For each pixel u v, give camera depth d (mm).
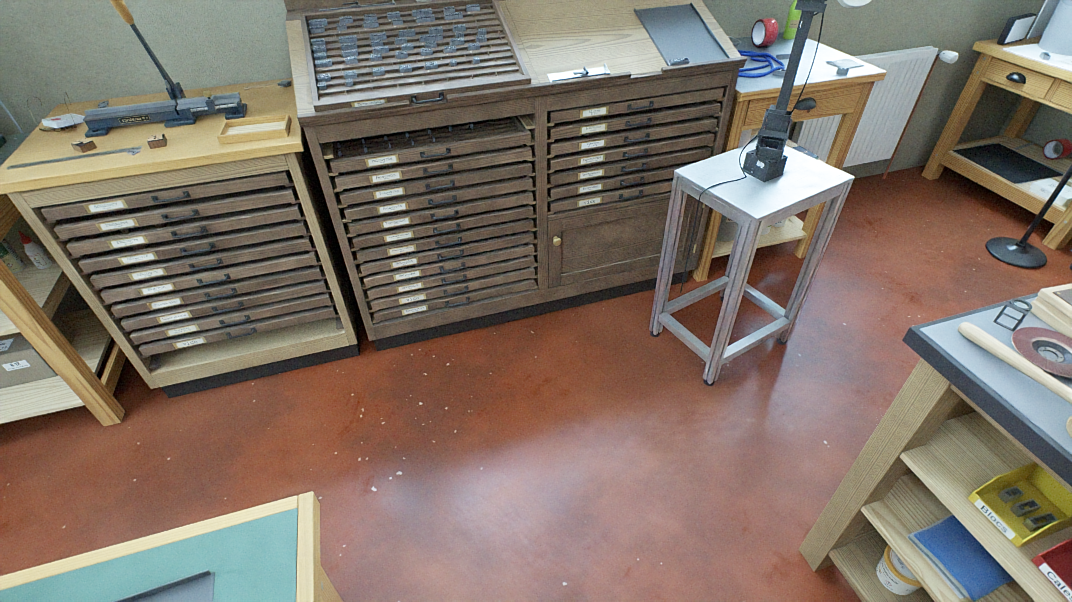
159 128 1706
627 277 2402
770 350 2248
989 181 2955
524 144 1911
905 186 3220
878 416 1992
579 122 1970
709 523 1701
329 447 1933
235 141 1618
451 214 1944
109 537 1702
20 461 1914
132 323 1838
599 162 1994
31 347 1926
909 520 1316
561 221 2104
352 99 1591
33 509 1777
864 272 2621
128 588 719
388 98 1616
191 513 1756
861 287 2538
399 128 1695
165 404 2092
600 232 2206
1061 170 2964
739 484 1798
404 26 1809
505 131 1902
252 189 1680
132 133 1681
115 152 1581
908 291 2511
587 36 1891
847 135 2297
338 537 1688
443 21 1840
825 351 2239
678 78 1875
